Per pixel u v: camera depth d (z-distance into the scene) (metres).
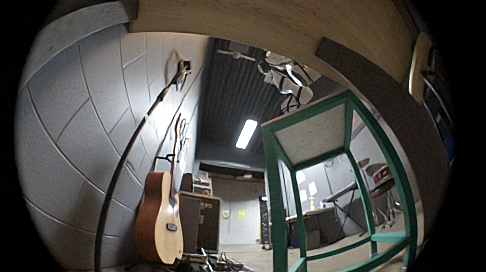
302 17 0.330
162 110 1.036
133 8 0.256
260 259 1.405
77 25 0.084
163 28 0.367
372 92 0.195
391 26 0.184
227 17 0.357
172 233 0.541
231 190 7.541
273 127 0.549
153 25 0.350
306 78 0.565
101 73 0.296
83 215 0.210
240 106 4.549
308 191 2.992
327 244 1.471
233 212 6.673
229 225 6.110
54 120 0.127
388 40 0.252
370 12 0.204
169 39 0.755
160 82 0.860
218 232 1.434
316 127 0.582
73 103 0.199
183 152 2.388
